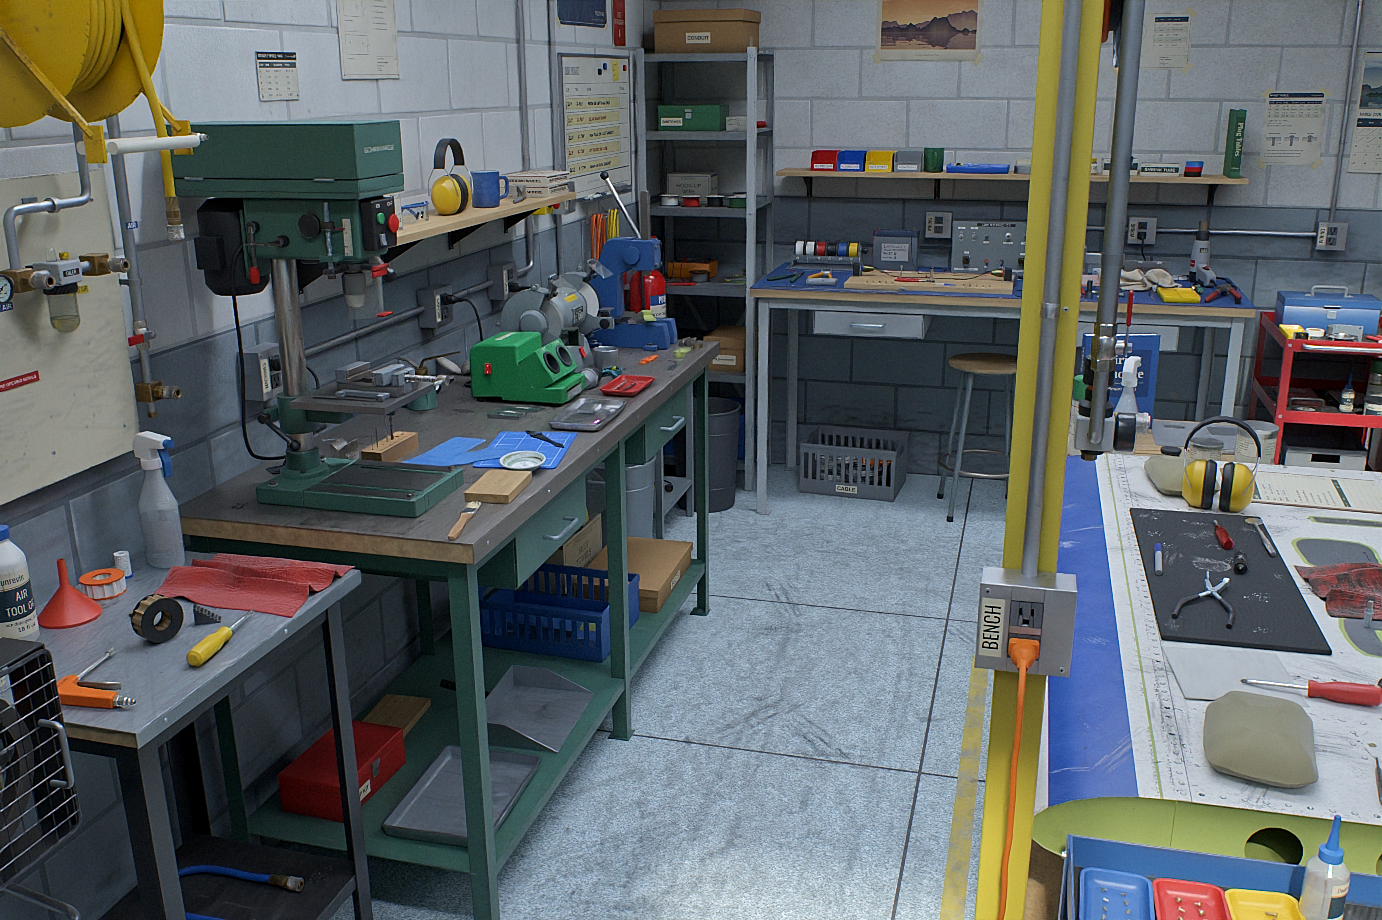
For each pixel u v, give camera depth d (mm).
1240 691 1680
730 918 2580
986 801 1492
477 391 3127
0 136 1916
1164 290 4513
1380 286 4741
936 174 4849
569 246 4354
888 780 3085
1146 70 4741
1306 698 1735
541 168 4058
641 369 3473
